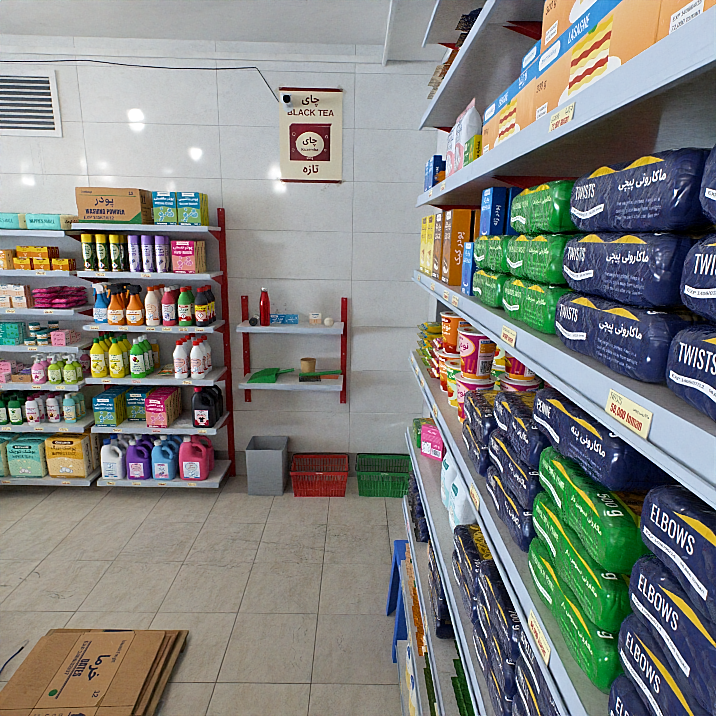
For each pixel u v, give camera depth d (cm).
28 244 352.7
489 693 80.0
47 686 198.7
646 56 37.4
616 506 45.3
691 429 31.6
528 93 66.7
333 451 391.8
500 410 76.7
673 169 36.1
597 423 48.9
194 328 332.0
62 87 328.9
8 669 217.8
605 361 45.0
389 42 286.1
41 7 281.2
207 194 345.3
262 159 340.1
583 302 49.1
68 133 335.6
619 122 49.7
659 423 34.9
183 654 226.9
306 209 348.0
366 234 352.3
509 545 69.5
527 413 69.1
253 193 345.3
